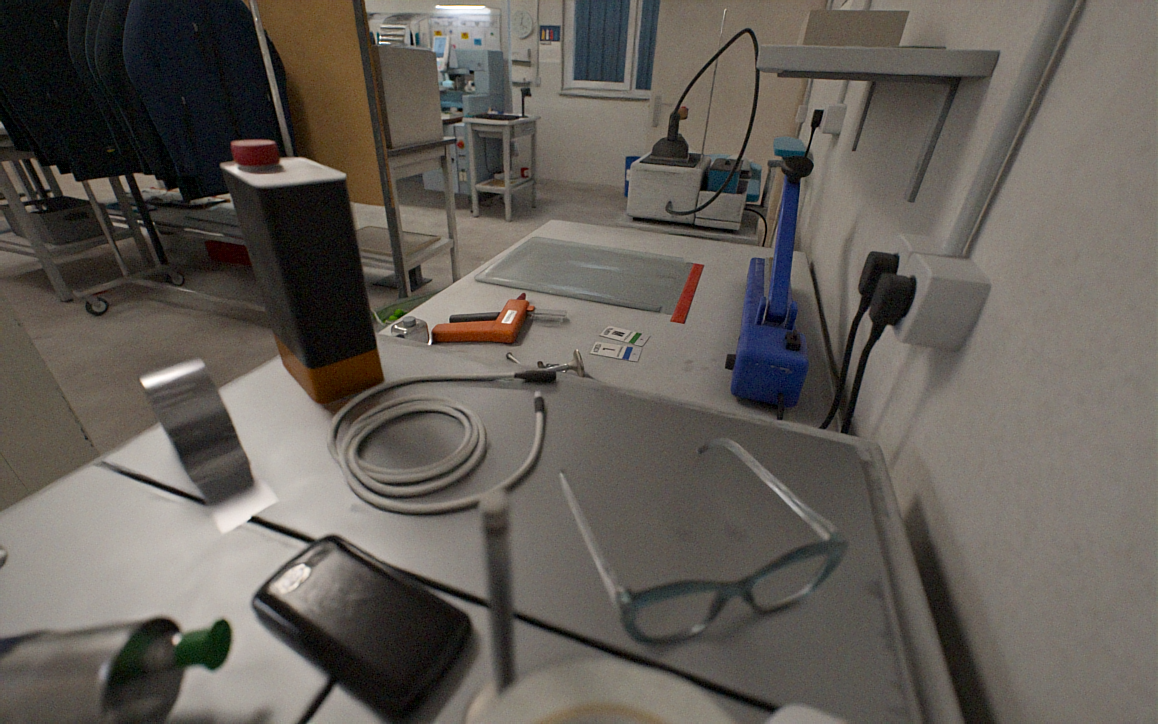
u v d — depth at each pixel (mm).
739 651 268
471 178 4483
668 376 752
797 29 3130
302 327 404
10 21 1895
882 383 600
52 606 276
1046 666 265
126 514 332
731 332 888
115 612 274
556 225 1450
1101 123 310
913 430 488
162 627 223
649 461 396
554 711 151
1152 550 220
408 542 321
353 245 406
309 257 385
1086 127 323
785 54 522
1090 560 251
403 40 4464
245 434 406
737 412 479
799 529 342
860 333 735
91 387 2104
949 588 370
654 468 389
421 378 481
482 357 551
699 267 1178
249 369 2269
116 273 3183
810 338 879
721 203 1405
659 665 262
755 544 330
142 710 191
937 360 467
